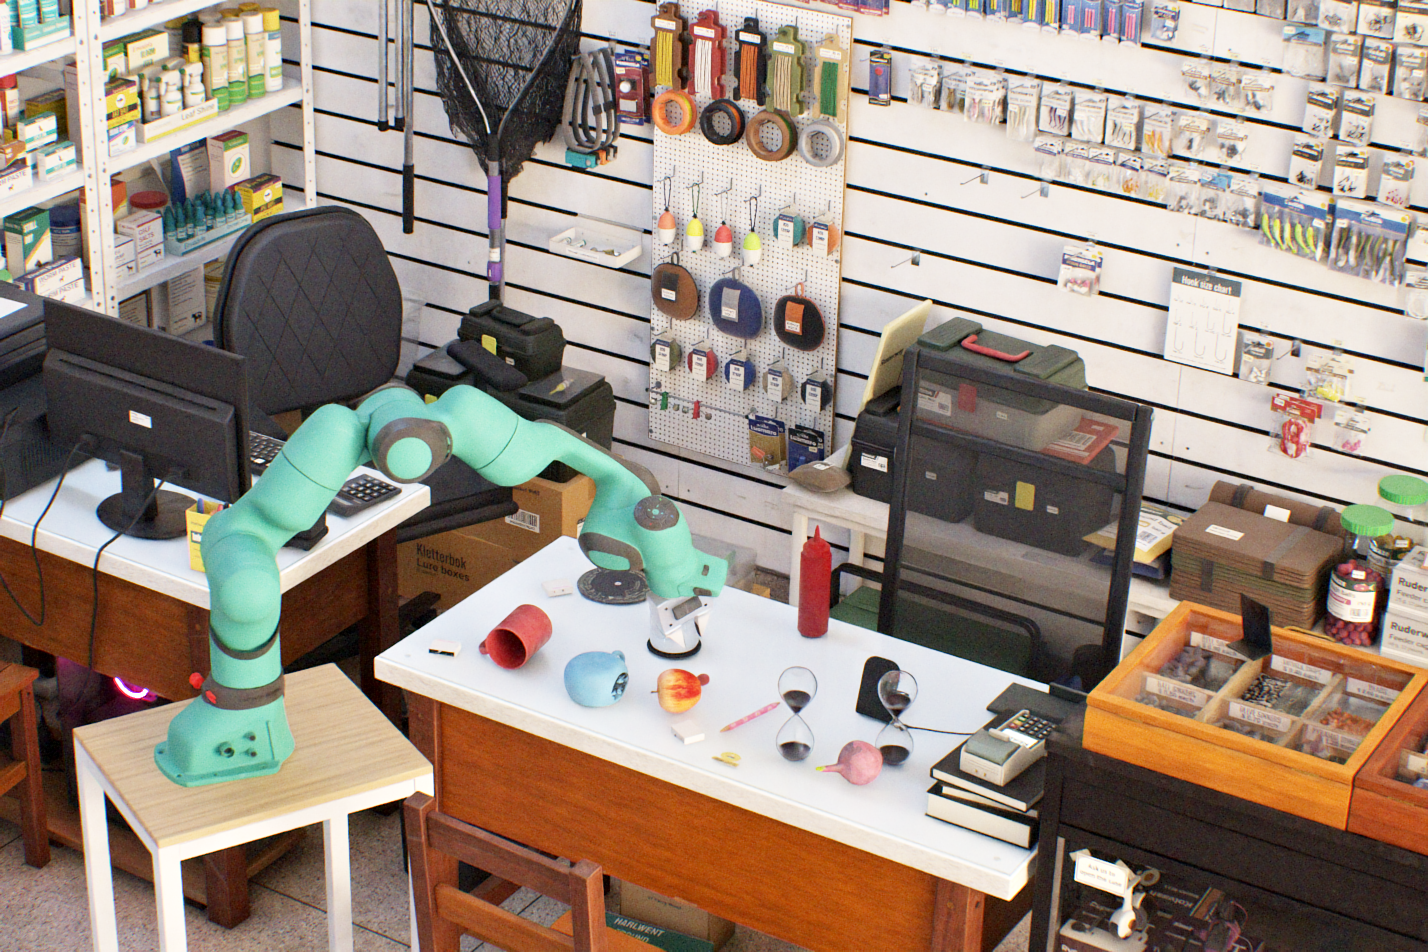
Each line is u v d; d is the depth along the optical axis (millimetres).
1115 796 4111
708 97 6095
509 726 4688
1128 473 4771
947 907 4295
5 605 5352
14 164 5963
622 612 4955
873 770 4393
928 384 4937
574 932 3974
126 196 6368
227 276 5956
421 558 6502
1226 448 5732
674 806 4549
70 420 5229
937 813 4342
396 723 5637
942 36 5748
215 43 6396
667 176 6193
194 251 6490
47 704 6072
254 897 5417
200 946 5261
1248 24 5372
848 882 4405
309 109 6709
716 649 4839
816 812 4367
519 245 6560
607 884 5452
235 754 4351
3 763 5748
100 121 6118
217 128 6435
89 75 6013
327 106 6725
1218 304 5598
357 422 4228
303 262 5996
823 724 4614
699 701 4674
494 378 5958
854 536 6291
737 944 5317
